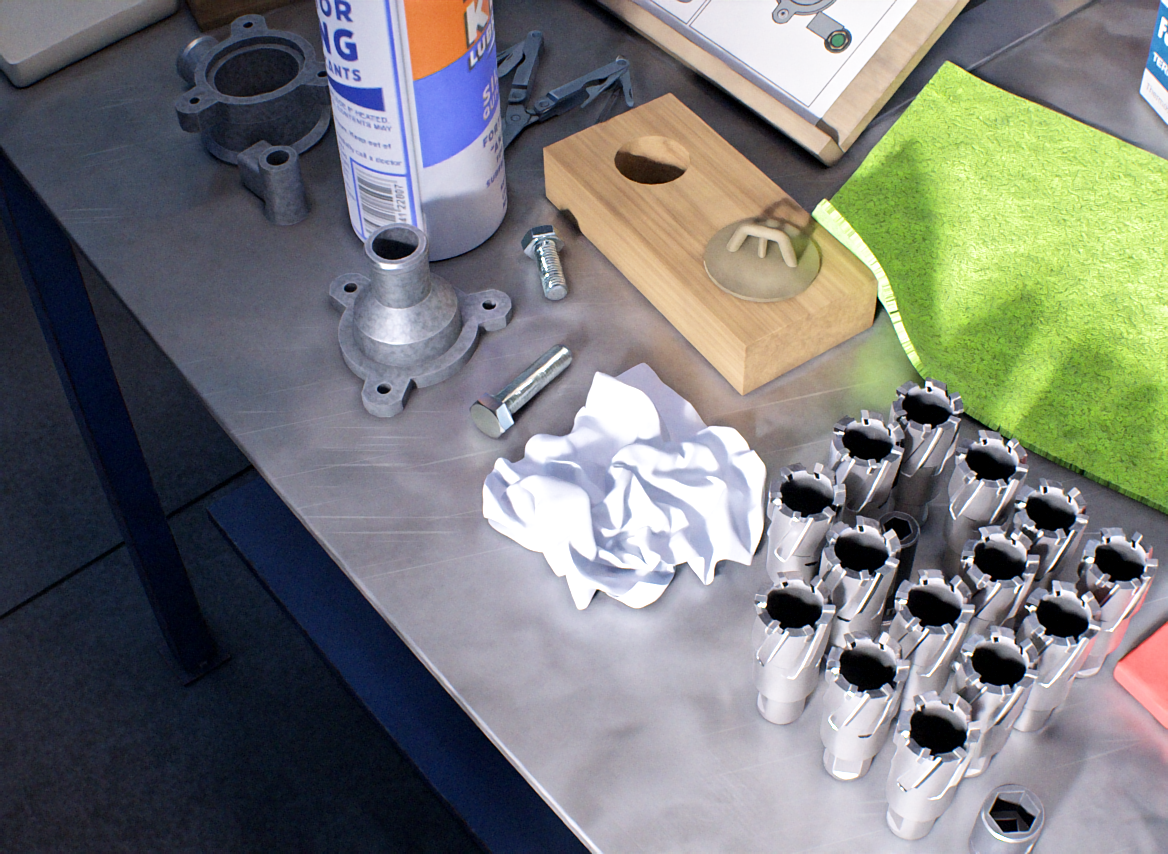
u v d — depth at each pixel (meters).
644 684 0.664
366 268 0.825
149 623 1.712
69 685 1.661
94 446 1.380
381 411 0.757
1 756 1.603
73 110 0.922
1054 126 0.884
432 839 1.545
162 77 0.939
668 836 0.619
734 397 0.764
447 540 0.714
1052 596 0.603
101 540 1.786
